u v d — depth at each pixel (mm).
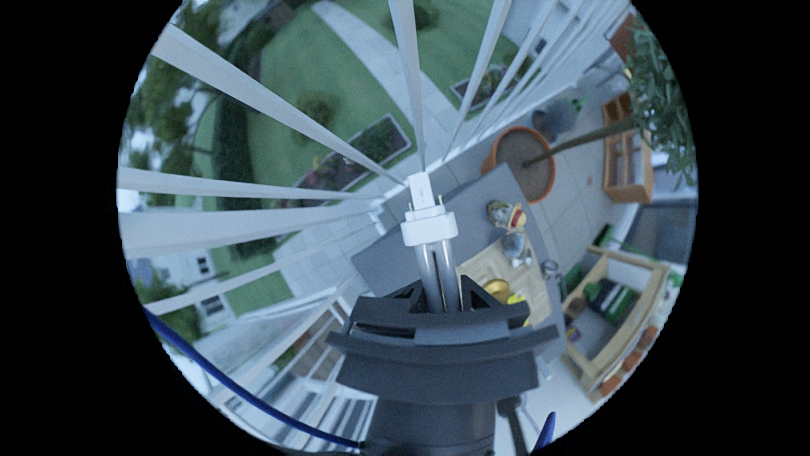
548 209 792
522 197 331
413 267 351
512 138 591
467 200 347
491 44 126
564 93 800
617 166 653
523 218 237
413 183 110
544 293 298
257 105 68
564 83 627
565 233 759
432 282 96
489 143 863
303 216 326
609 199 692
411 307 68
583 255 713
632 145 446
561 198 781
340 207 520
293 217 293
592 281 502
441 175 885
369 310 68
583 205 746
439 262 98
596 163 736
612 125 139
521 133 586
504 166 341
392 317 62
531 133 577
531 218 324
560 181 788
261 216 212
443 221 96
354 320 63
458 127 380
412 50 103
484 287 318
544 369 70
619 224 643
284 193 187
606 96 704
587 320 401
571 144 295
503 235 330
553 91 697
